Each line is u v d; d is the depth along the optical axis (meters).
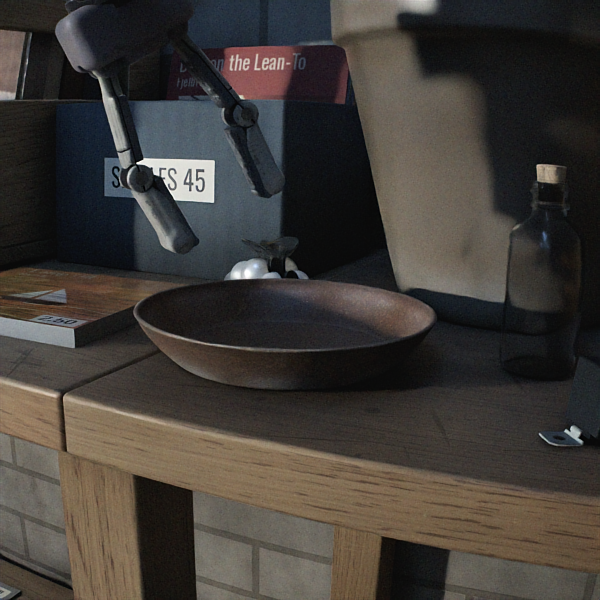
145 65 0.742
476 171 0.425
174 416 0.320
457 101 0.414
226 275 0.539
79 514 0.379
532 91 0.395
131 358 0.395
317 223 0.604
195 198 0.579
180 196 0.584
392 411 0.332
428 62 0.415
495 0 0.376
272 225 0.556
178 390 0.351
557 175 0.360
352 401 0.343
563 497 0.252
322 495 0.292
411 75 0.426
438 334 0.453
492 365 0.396
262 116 0.544
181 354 0.349
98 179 0.615
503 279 0.445
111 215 0.616
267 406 0.335
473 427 0.314
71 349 0.406
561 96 0.393
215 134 0.563
